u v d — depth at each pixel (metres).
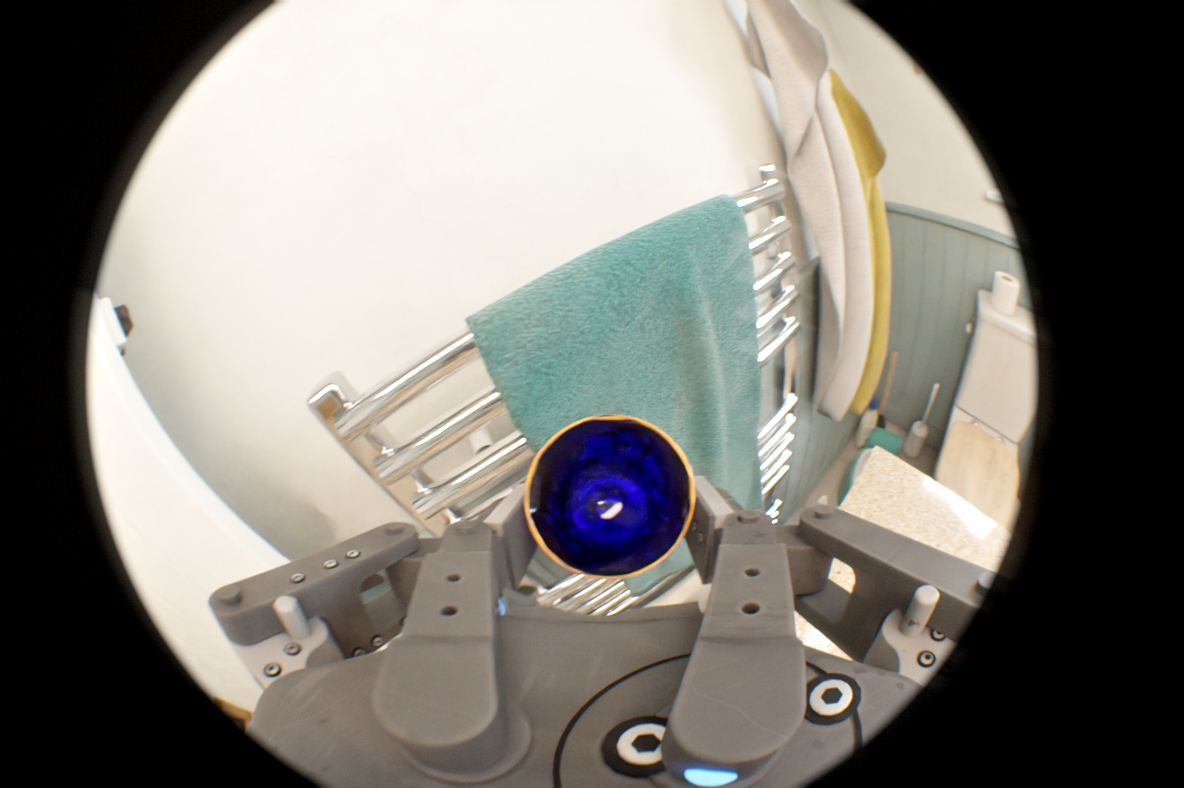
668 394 0.254
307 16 0.087
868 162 0.366
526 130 0.250
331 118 0.170
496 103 0.227
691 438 0.289
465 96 0.213
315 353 0.247
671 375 0.248
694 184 0.341
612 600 0.398
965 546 0.159
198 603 0.114
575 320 0.197
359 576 0.052
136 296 0.108
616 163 0.296
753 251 0.251
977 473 0.318
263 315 0.210
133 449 0.071
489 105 0.226
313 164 0.183
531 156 0.263
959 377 0.564
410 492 0.215
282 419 0.249
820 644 0.239
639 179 0.313
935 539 0.218
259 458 0.245
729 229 0.222
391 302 0.265
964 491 0.330
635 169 0.306
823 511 0.054
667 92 0.277
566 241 0.310
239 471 0.235
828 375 0.535
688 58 0.262
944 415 0.678
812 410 0.711
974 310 0.418
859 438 1.017
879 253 0.475
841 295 0.409
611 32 0.220
